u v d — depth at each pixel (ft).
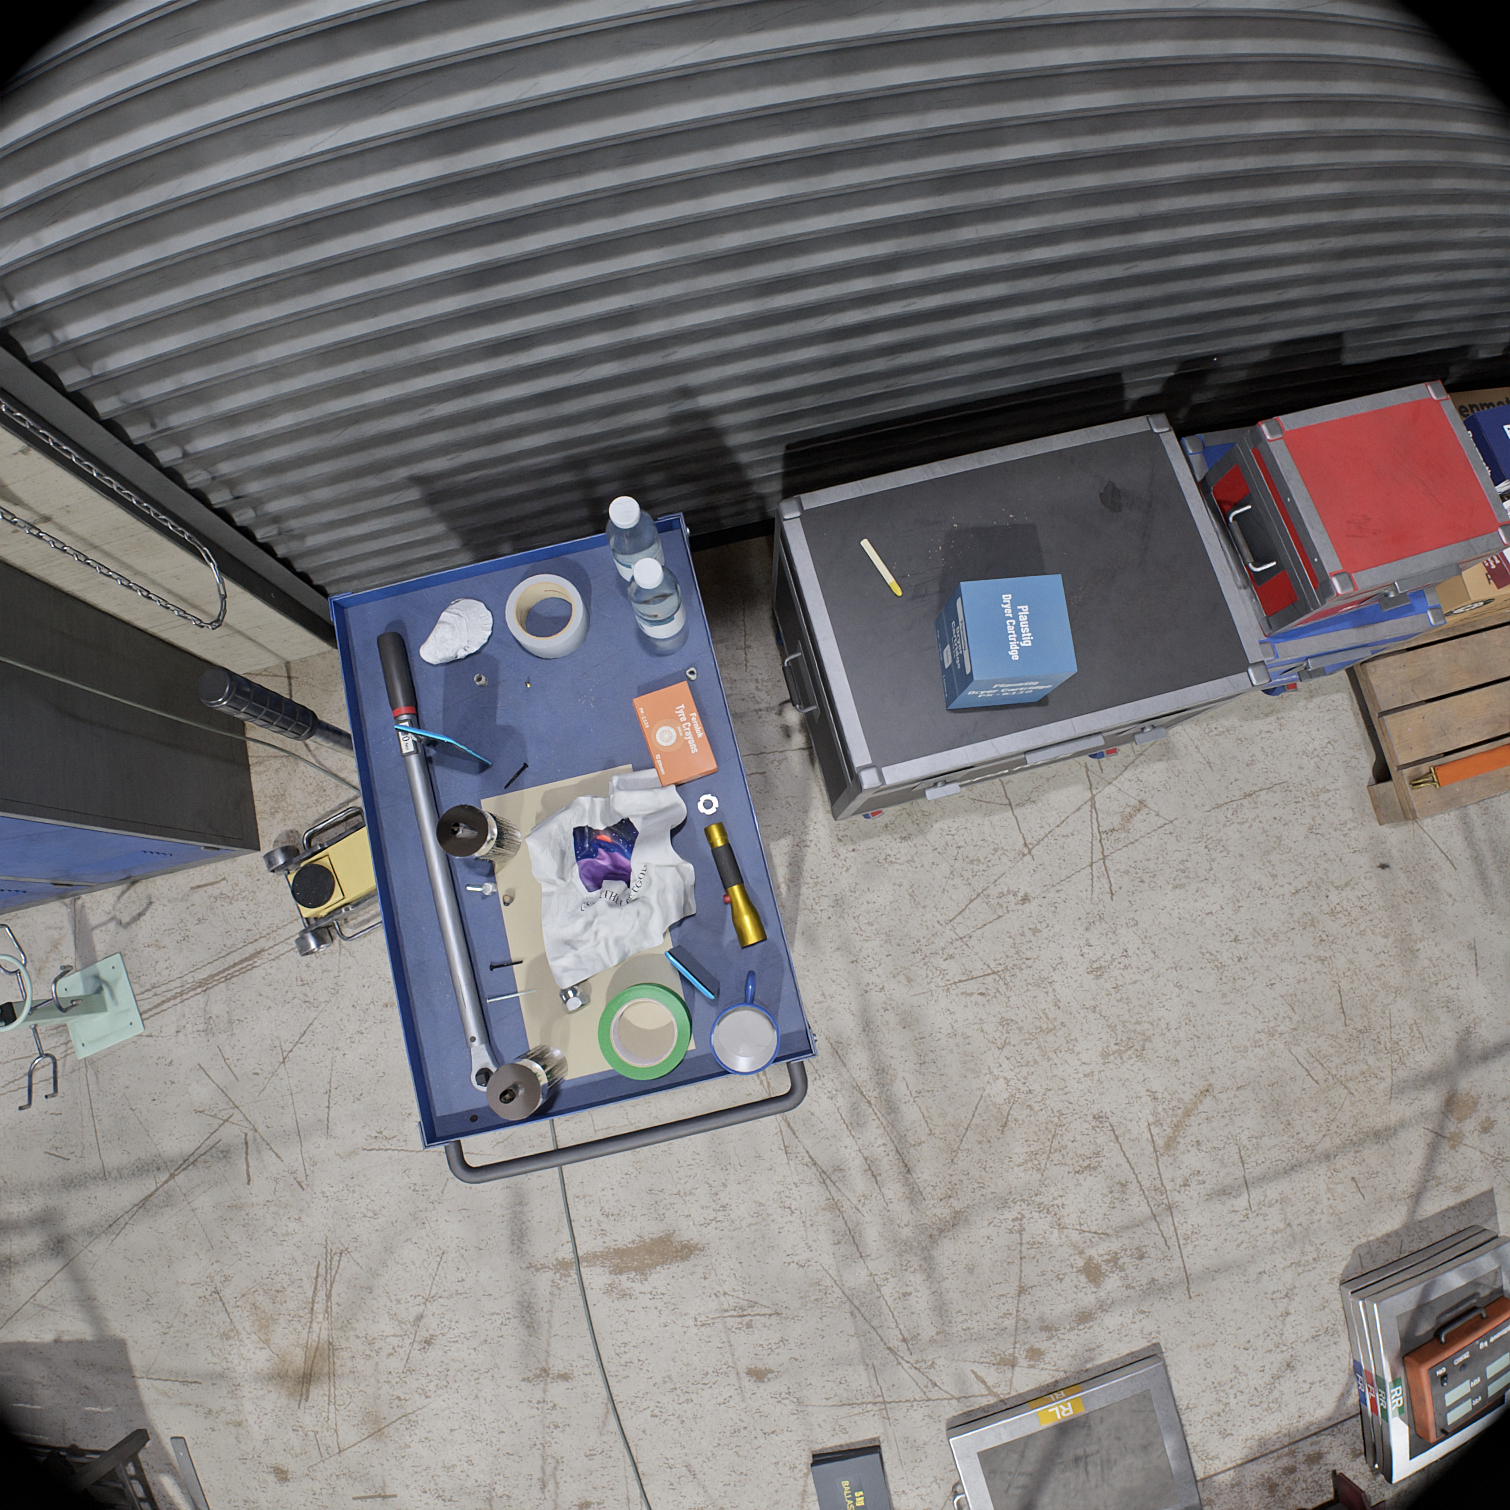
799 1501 5.635
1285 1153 6.041
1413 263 5.157
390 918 3.626
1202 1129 6.086
